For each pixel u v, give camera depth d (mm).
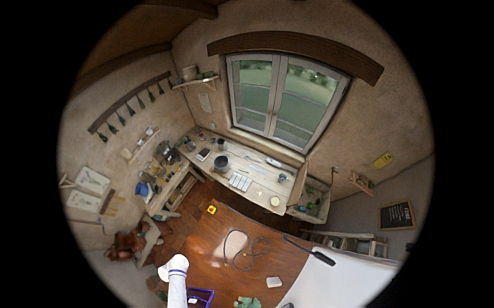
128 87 316
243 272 466
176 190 1461
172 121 1173
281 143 1090
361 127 330
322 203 929
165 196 1013
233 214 838
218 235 706
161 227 1027
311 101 550
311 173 1043
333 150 642
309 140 831
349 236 329
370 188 412
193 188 1824
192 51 465
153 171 1124
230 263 528
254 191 974
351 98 274
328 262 147
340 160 639
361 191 603
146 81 474
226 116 1107
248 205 1647
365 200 478
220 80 725
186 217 1447
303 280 282
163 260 731
